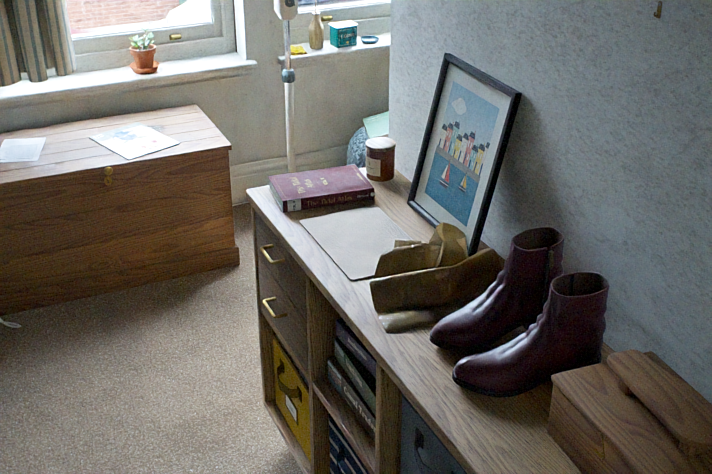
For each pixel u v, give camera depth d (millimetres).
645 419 1411
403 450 1861
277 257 2292
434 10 2203
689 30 1471
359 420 2085
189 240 3495
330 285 1980
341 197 2305
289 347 2357
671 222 1597
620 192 1706
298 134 4094
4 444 2711
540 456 1513
